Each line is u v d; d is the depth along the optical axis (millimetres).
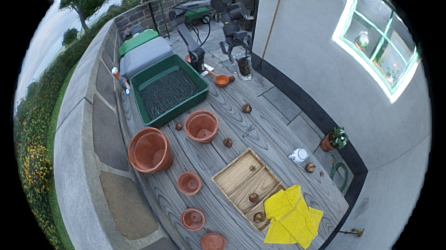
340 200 407
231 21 406
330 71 997
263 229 368
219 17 3301
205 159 542
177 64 833
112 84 688
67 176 152
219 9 376
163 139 455
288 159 534
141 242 212
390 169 464
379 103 586
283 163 526
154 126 570
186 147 567
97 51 491
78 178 158
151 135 472
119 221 199
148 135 467
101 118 395
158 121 560
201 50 672
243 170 511
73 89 321
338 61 845
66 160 172
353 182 1074
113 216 195
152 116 630
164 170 517
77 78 364
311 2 645
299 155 502
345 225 628
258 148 562
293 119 1614
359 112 870
